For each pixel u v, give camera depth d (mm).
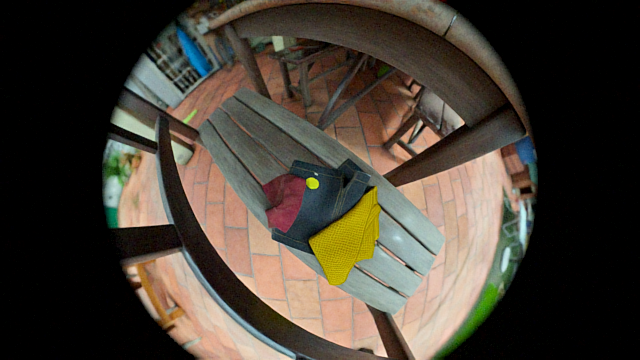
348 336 458
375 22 96
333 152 329
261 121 363
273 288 584
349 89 1011
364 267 250
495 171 805
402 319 474
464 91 89
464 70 67
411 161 334
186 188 754
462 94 96
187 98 1167
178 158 707
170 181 127
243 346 366
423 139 871
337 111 686
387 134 873
